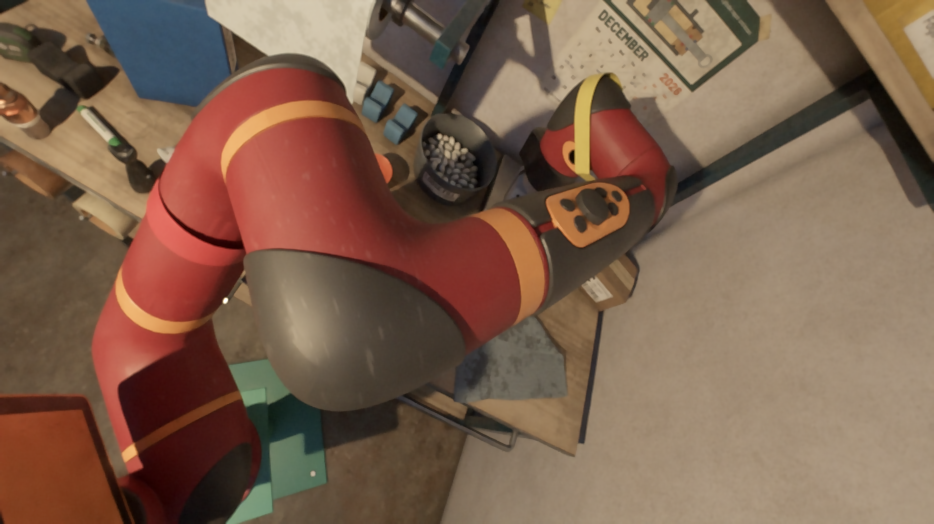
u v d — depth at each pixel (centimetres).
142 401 34.4
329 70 21.8
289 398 131.4
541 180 51.9
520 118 95.1
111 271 118.3
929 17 29.5
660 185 35.7
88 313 111.4
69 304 109.6
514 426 79.3
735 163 74.4
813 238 64.1
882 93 51.3
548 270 24.4
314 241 16.8
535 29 74.7
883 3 31.2
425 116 98.2
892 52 29.7
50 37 60.5
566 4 68.3
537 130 53.2
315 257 16.3
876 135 61.1
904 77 30.7
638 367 90.4
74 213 118.2
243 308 135.3
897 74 30.8
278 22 41.2
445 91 90.0
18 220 109.8
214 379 40.0
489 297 21.0
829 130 66.1
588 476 87.3
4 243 106.1
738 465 58.2
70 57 61.1
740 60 63.6
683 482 65.4
